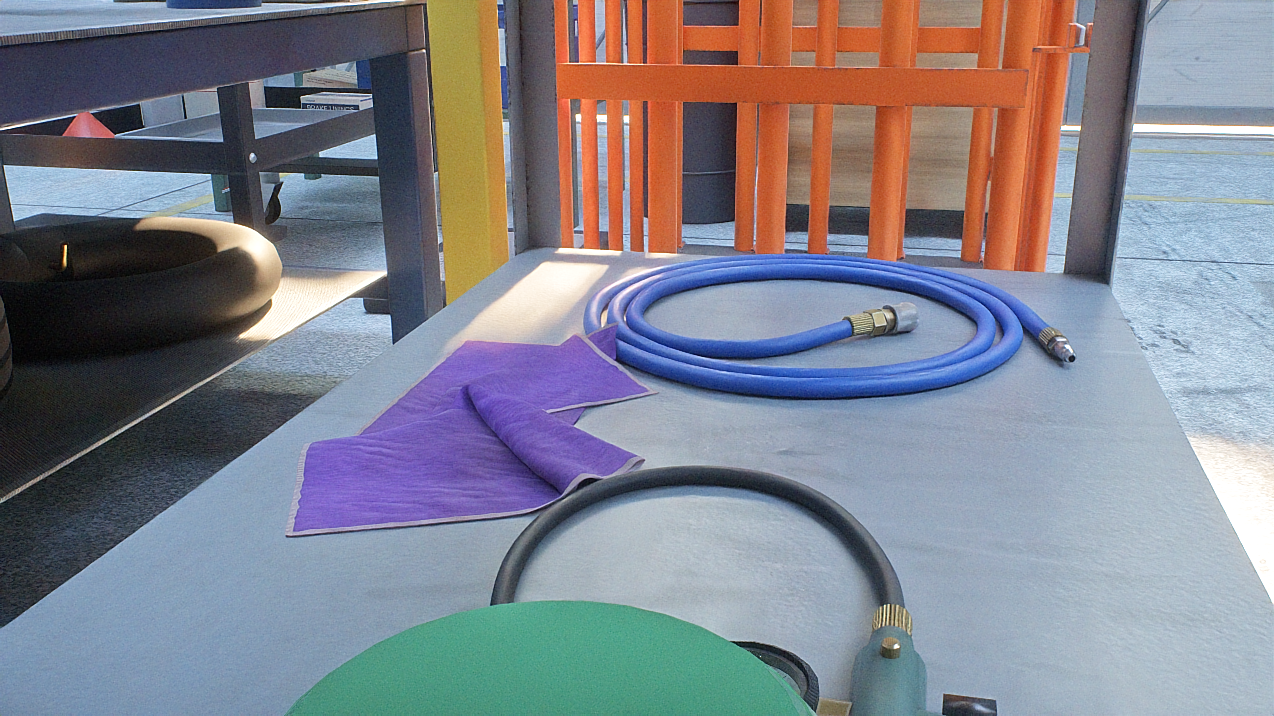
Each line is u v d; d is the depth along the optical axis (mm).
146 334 1119
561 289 1094
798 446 744
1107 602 565
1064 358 880
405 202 1360
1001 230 1272
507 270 1161
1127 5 1051
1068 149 3058
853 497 674
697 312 1022
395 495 677
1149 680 505
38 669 519
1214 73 3219
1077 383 849
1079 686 501
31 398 1018
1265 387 1401
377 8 1225
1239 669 513
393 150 1343
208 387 1424
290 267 1437
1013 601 566
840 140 2082
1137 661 518
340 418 794
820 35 1887
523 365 867
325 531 636
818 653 525
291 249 2085
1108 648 528
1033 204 1304
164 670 517
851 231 2192
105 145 1609
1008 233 1273
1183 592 574
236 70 981
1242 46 3183
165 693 501
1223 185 2583
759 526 641
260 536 634
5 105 740
